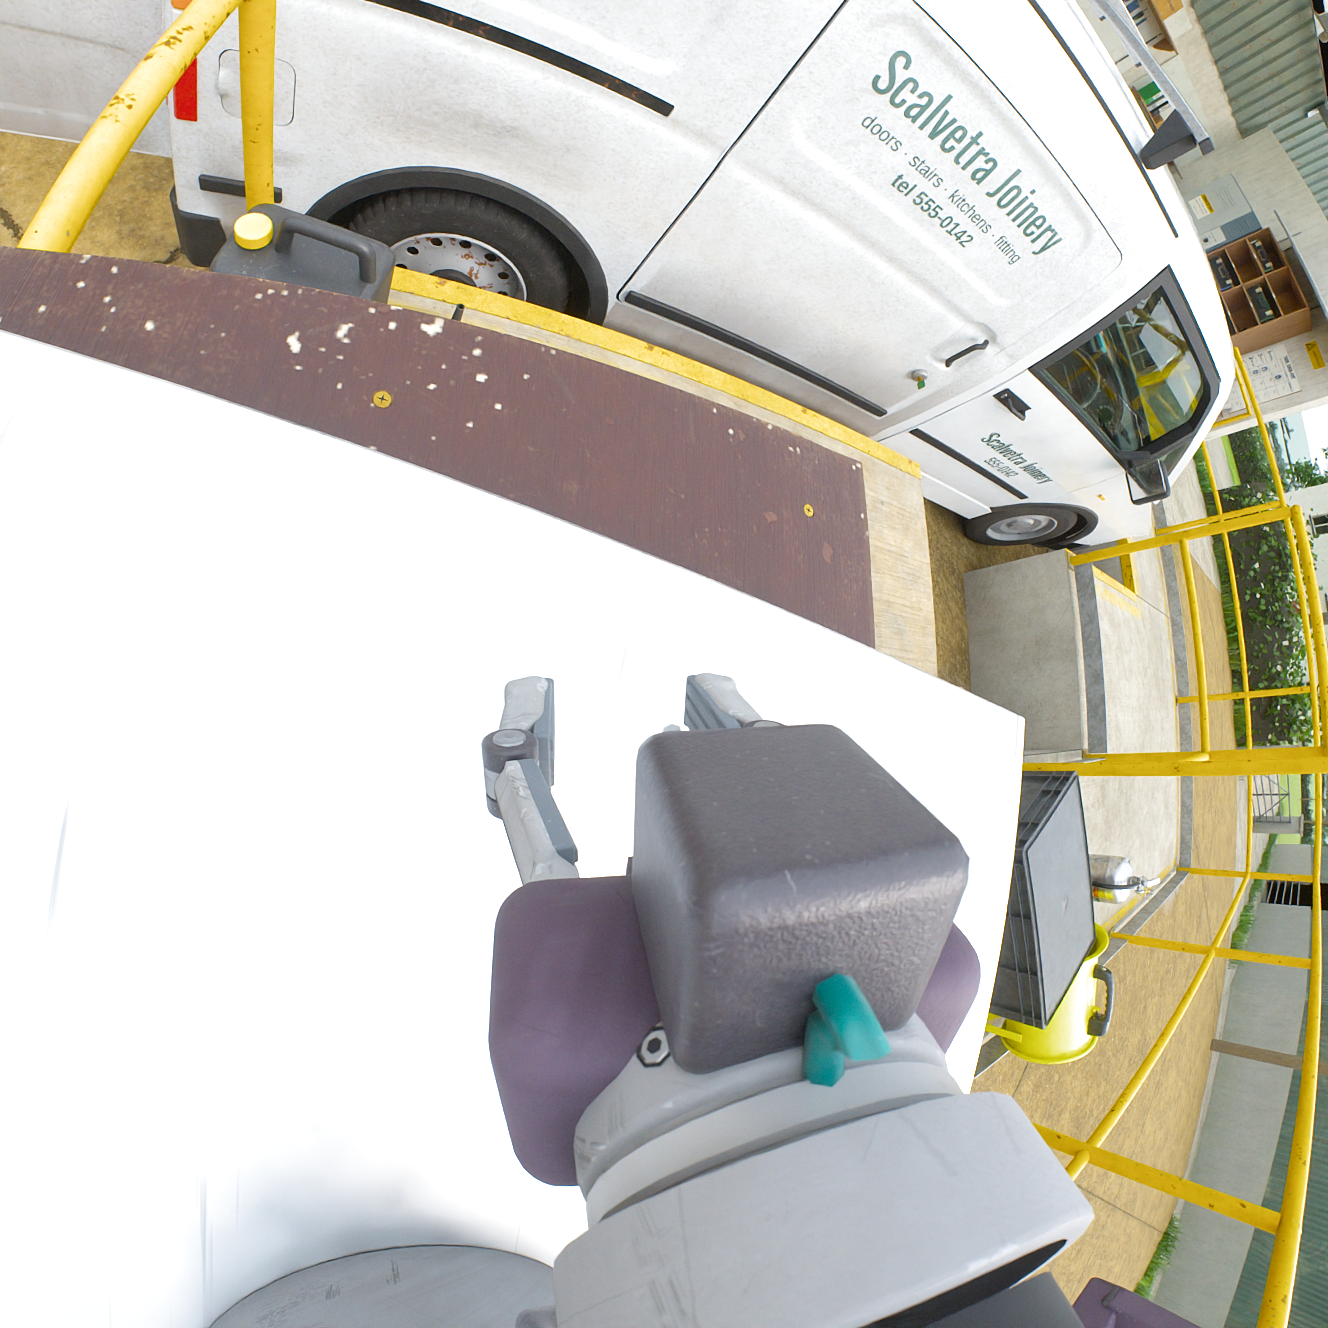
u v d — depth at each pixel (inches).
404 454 7.41
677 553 9.56
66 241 10.07
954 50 26.17
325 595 6.19
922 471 88.82
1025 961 45.64
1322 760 39.45
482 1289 4.85
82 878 4.32
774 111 31.93
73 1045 3.86
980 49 25.91
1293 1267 18.05
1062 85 27.44
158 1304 3.42
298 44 22.85
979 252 43.54
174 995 4.63
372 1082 5.58
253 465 5.84
